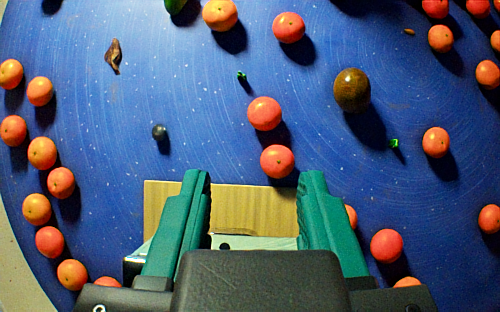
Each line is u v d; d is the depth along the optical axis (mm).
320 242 109
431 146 584
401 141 627
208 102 620
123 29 616
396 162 627
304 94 623
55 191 568
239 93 621
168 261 99
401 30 625
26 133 598
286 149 583
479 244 632
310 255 60
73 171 617
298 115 623
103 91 616
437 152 582
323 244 108
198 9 618
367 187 626
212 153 621
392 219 628
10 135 560
